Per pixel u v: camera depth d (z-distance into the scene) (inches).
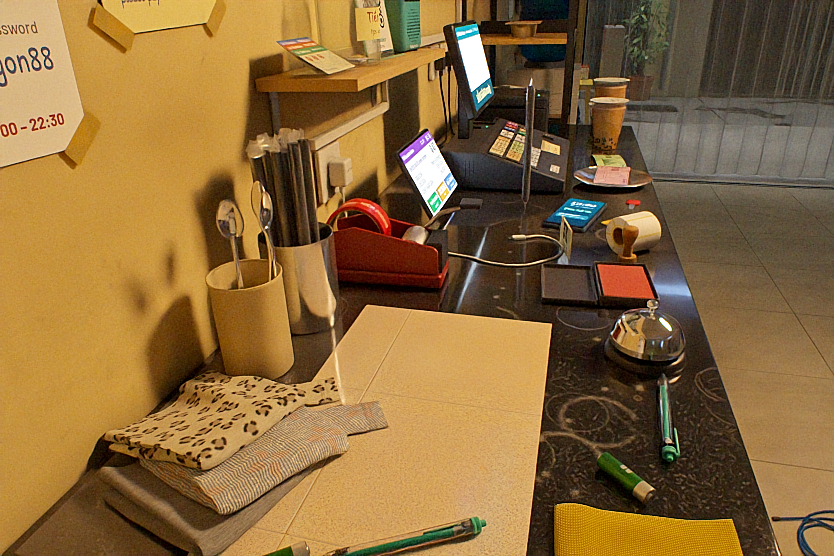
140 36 20.27
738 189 160.66
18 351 16.69
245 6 26.43
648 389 22.62
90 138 18.57
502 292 30.59
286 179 25.15
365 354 25.32
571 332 26.70
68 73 17.32
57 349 18.04
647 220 33.79
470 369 24.03
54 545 16.72
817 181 165.42
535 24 73.41
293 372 24.50
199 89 23.77
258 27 27.67
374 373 23.99
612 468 18.22
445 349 25.48
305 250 25.45
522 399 22.10
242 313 22.30
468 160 46.22
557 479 18.53
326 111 36.14
